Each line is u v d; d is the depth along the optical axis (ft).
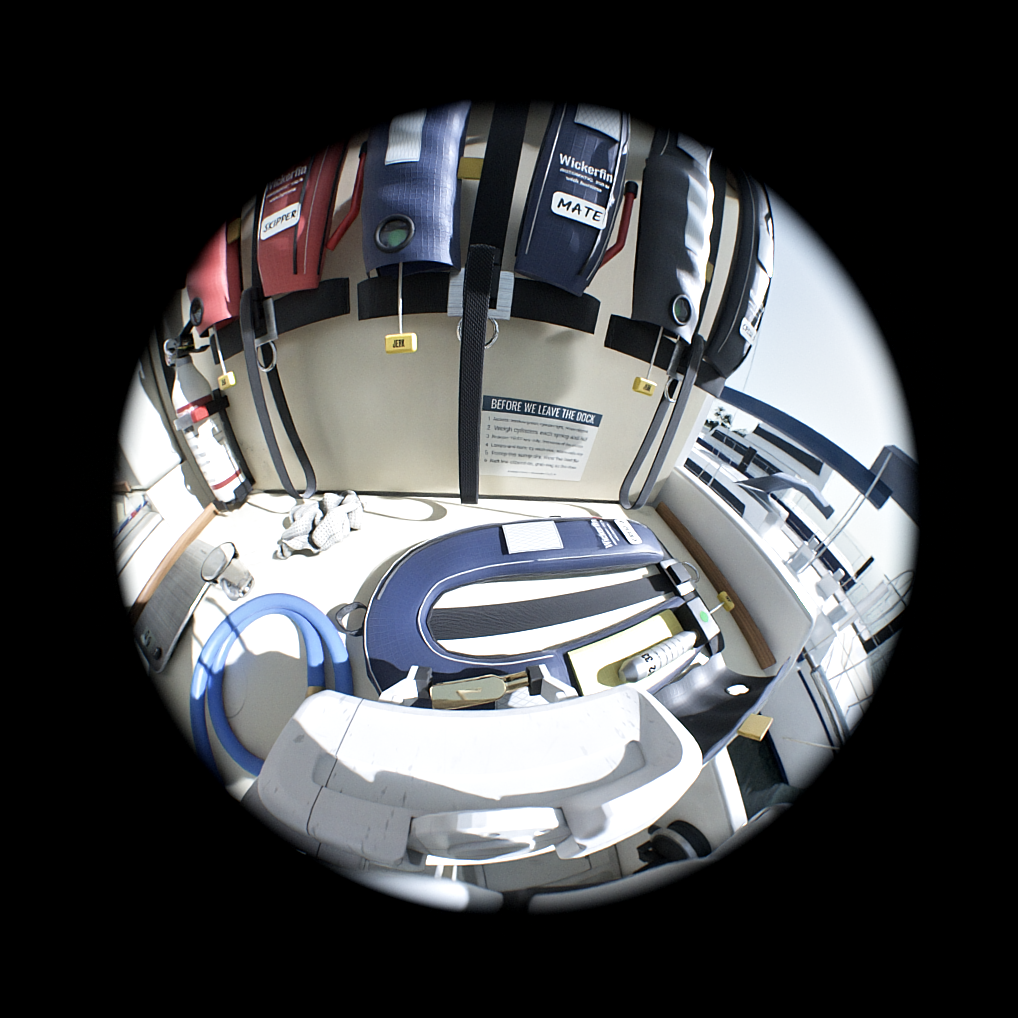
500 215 0.315
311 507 0.814
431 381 0.809
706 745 0.227
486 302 0.479
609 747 0.175
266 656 0.330
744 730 0.170
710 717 0.324
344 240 0.293
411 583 0.663
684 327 0.489
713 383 0.756
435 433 0.973
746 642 0.615
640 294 0.474
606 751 0.172
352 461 0.967
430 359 0.746
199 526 0.457
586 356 0.821
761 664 0.488
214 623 0.267
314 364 0.603
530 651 0.565
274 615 0.448
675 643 0.539
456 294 0.478
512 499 1.403
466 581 0.729
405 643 0.501
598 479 1.314
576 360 0.832
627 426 1.086
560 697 0.317
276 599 0.421
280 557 0.600
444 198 0.203
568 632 0.695
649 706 0.232
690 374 0.673
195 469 0.526
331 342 0.572
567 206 0.241
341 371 0.670
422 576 0.690
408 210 0.196
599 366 0.856
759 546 0.736
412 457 1.032
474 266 0.396
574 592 0.832
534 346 0.776
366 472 1.029
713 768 0.428
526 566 0.781
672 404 1.009
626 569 0.976
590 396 0.955
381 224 0.204
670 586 0.904
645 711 0.226
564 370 0.860
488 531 0.879
